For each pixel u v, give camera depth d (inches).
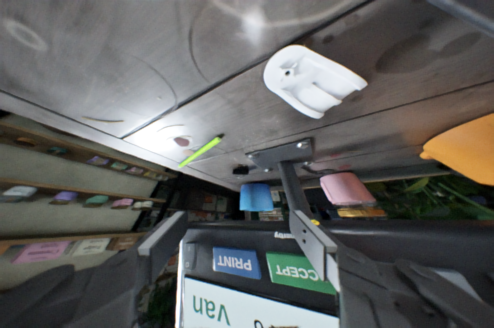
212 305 4.43
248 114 6.11
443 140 7.36
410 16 3.19
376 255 3.16
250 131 7.26
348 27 3.37
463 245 2.67
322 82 3.72
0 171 29.86
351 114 6.10
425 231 2.99
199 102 5.50
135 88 4.93
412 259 2.90
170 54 3.93
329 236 2.61
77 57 4.00
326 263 2.19
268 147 8.83
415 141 8.15
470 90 4.99
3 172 30.12
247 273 4.19
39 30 3.44
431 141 7.87
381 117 6.28
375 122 6.60
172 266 106.34
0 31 3.46
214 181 16.24
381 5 3.03
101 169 45.02
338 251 2.03
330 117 6.28
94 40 3.63
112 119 6.43
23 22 3.30
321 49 3.81
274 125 6.81
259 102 5.50
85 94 5.17
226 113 6.06
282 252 4.06
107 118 6.37
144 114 6.13
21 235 29.03
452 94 5.15
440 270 2.63
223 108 5.79
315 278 3.40
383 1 2.98
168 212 112.64
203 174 13.85
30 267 28.62
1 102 5.51
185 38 3.59
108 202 43.33
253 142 8.26
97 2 3.00
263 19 3.25
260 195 14.64
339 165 11.61
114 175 47.45
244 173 11.87
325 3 3.01
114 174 47.56
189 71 4.37
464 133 6.62
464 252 2.64
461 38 3.57
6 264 26.71
